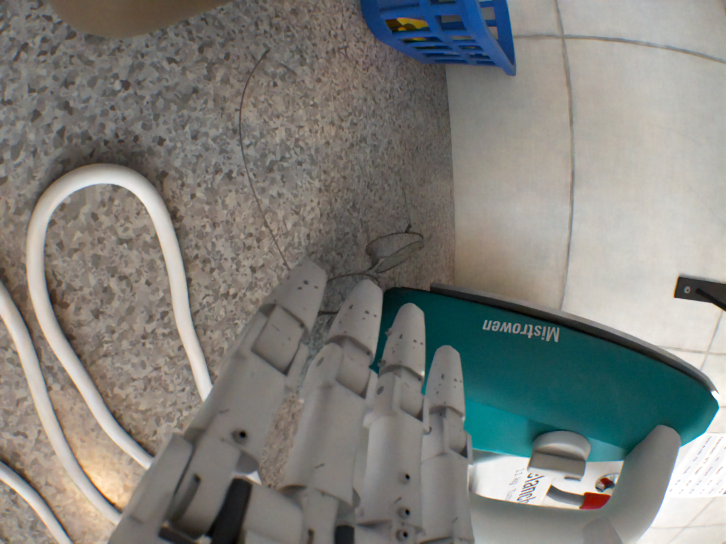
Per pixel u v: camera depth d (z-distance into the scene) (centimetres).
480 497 13.0
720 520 18.8
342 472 5.5
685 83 16.2
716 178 17.3
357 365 8.1
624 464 11.9
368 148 19.2
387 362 9.7
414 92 23.5
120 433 7.9
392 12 15.3
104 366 8.0
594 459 13.8
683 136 18.3
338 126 16.6
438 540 6.0
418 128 24.7
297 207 15.0
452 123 30.8
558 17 20.9
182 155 9.8
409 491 6.2
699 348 22.1
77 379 6.8
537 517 10.7
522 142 27.8
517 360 15.9
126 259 8.6
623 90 20.4
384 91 19.9
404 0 19.9
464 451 8.7
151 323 9.5
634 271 25.3
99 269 7.8
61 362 6.4
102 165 7.1
